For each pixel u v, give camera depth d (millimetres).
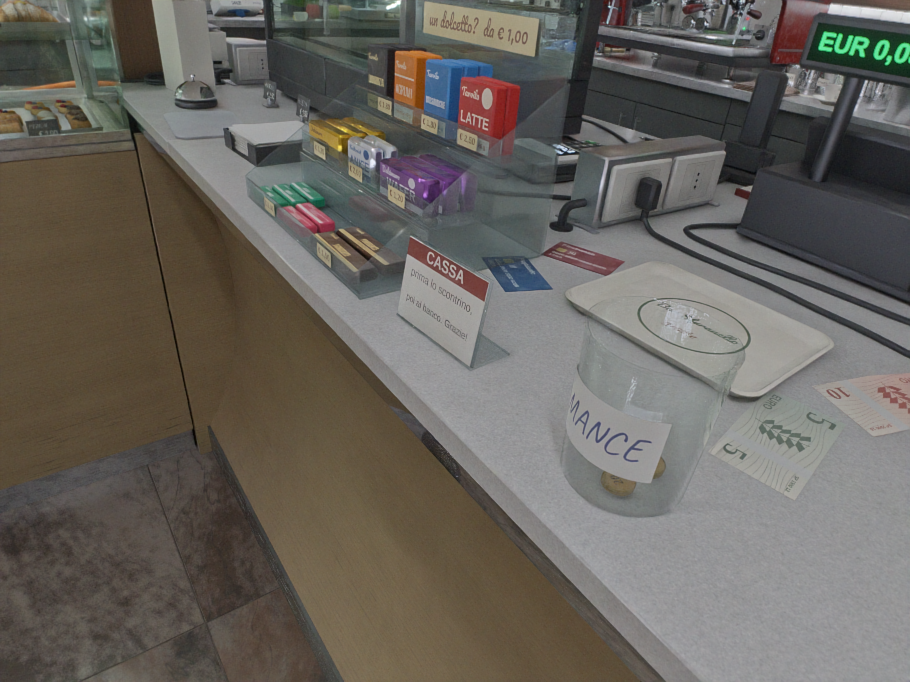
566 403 464
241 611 1357
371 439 1024
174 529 1534
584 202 782
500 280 638
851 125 734
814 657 298
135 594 1370
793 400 490
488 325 557
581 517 367
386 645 1084
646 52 3001
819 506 389
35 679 1190
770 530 368
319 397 1210
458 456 431
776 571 342
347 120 794
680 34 2506
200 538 1517
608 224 801
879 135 707
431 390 465
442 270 497
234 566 1456
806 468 416
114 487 1636
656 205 780
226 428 1668
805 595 329
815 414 475
